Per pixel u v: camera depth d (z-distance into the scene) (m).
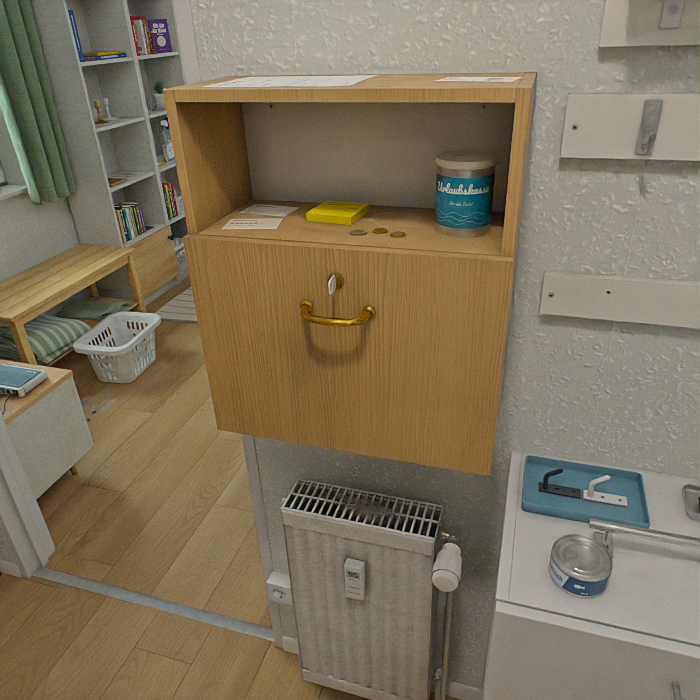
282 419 0.997
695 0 0.726
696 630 0.804
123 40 3.425
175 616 1.833
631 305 0.929
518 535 0.960
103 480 2.396
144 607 1.865
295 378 0.946
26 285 3.039
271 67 0.935
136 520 2.195
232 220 0.939
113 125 3.372
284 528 1.259
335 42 0.890
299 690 1.617
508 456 1.162
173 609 1.852
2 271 3.141
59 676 1.676
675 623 0.814
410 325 0.837
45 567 2.018
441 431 0.911
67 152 3.338
